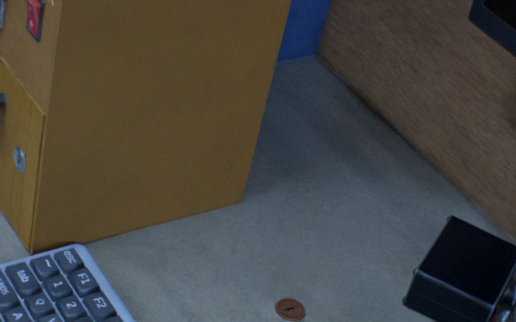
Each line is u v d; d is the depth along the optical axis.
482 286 0.877
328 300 0.888
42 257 0.824
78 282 0.811
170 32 0.802
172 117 0.853
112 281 0.855
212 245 0.911
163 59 0.813
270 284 0.889
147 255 0.886
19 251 0.859
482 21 0.853
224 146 0.906
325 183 1.006
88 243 0.882
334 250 0.937
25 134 0.817
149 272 0.871
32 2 0.756
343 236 0.953
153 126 0.847
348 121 1.091
